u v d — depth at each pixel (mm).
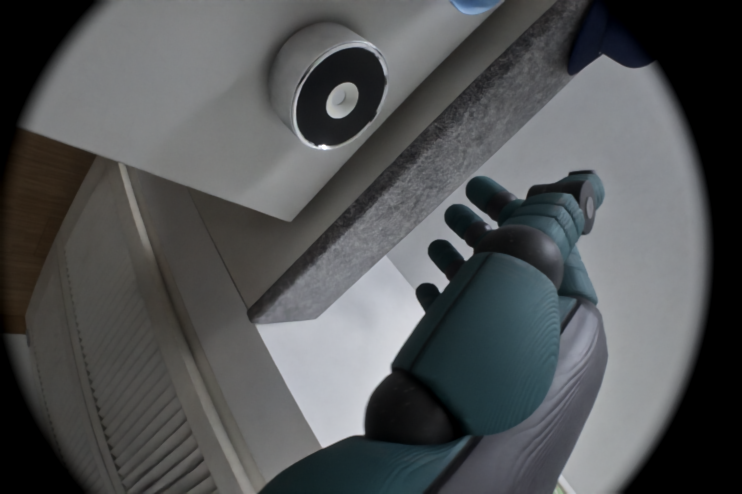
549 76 394
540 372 55
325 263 436
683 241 999
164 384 524
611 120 1173
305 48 223
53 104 169
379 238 478
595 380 65
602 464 1018
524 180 1315
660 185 1061
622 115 1153
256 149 301
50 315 847
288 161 336
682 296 979
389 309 985
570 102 1259
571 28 332
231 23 203
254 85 250
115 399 602
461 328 59
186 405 480
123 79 189
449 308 65
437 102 377
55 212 889
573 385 59
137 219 642
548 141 1286
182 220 583
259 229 484
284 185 361
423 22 292
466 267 74
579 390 60
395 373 63
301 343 513
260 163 317
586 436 1068
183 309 545
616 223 1128
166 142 242
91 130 199
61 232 865
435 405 53
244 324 471
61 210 899
